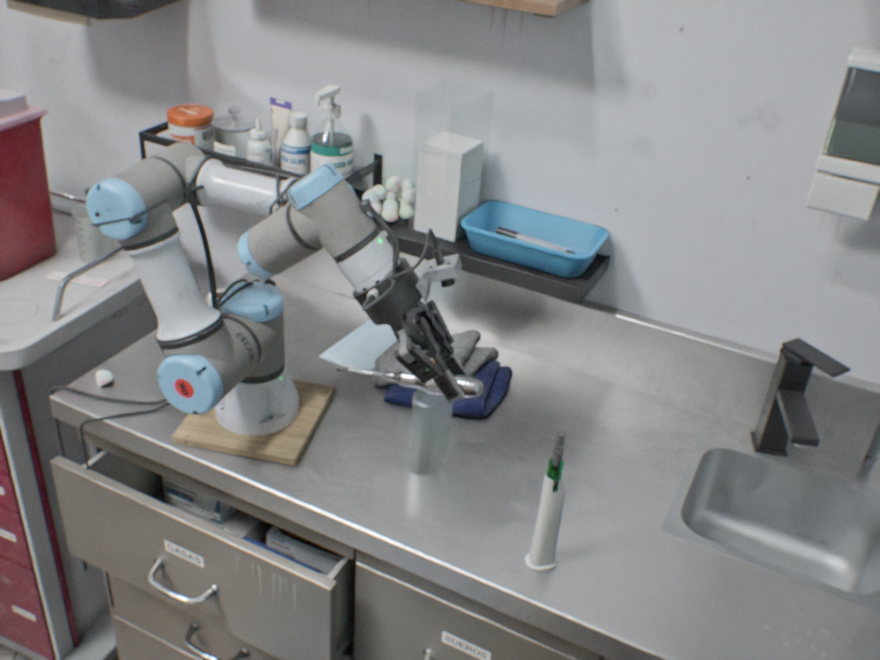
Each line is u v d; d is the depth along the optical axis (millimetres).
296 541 1517
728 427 1455
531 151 1447
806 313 1360
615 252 1459
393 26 1460
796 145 1258
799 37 1196
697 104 1295
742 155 1298
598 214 1443
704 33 1248
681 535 1231
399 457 1335
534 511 1254
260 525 1551
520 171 1472
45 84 1886
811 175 1267
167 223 1111
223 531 1320
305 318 1658
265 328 1261
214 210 1826
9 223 1600
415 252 1466
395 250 997
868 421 1366
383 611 1306
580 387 1525
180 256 1135
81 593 1900
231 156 1556
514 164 1471
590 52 1332
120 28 1724
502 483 1300
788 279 1349
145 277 1126
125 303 1640
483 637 1230
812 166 1261
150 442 1334
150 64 1730
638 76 1316
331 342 1593
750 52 1232
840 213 1195
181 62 1693
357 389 1476
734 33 1230
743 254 1363
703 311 1435
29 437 1610
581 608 1110
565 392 1509
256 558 1287
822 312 1348
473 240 1423
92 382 1443
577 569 1166
